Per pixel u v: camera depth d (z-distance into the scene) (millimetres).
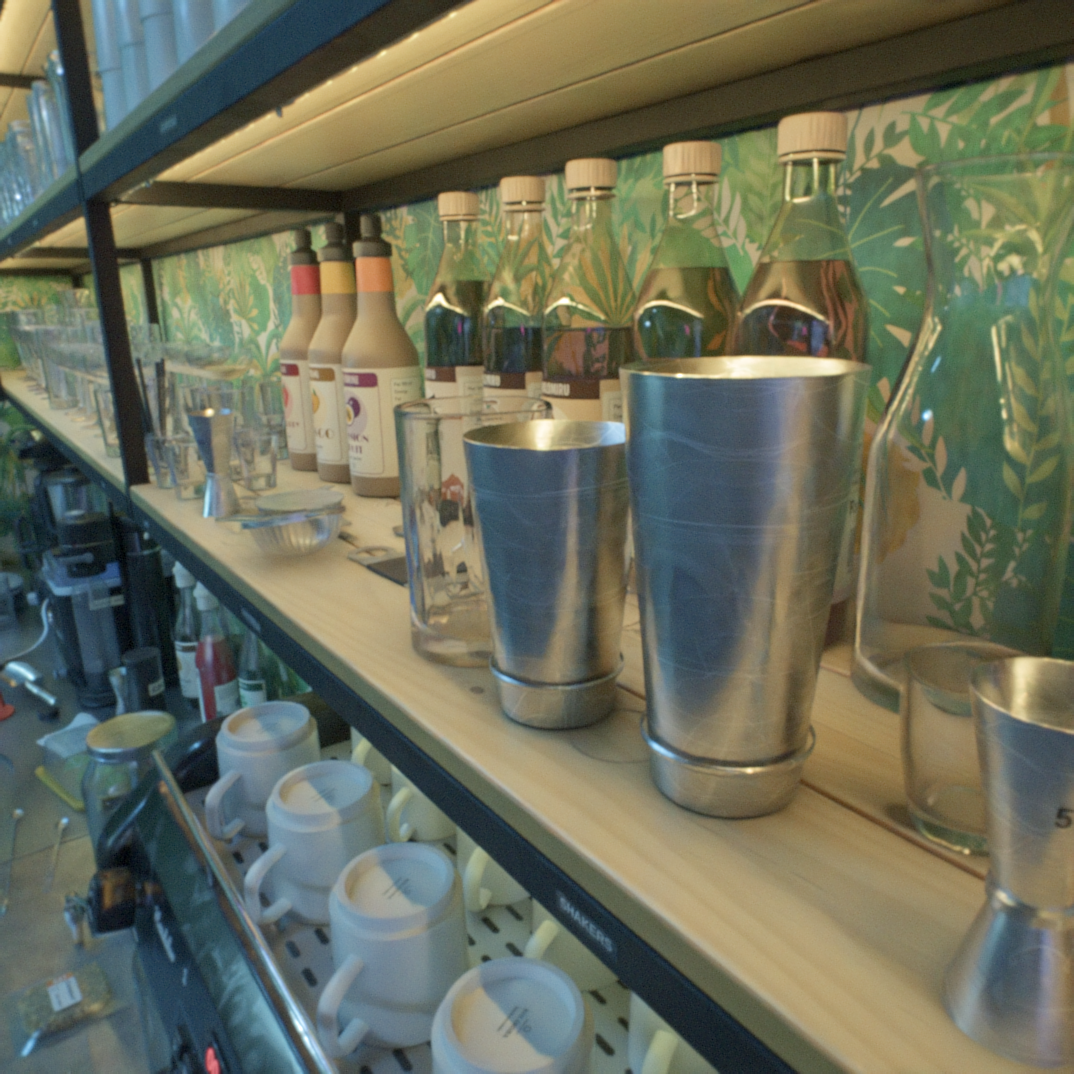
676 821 336
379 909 438
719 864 310
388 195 964
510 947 503
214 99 510
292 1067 411
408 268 1032
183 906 544
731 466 286
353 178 959
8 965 1160
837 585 485
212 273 1693
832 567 314
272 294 1434
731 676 313
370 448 884
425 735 418
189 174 907
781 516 291
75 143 892
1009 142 460
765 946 271
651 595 325
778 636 308
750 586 300
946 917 282
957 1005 241
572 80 548
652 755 356
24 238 1391
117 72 810
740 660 310
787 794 340
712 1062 276
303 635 548
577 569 378
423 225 985
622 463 372
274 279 1414
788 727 326
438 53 483
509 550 380
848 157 538
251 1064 431
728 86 559
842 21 440
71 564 1832
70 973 1115
